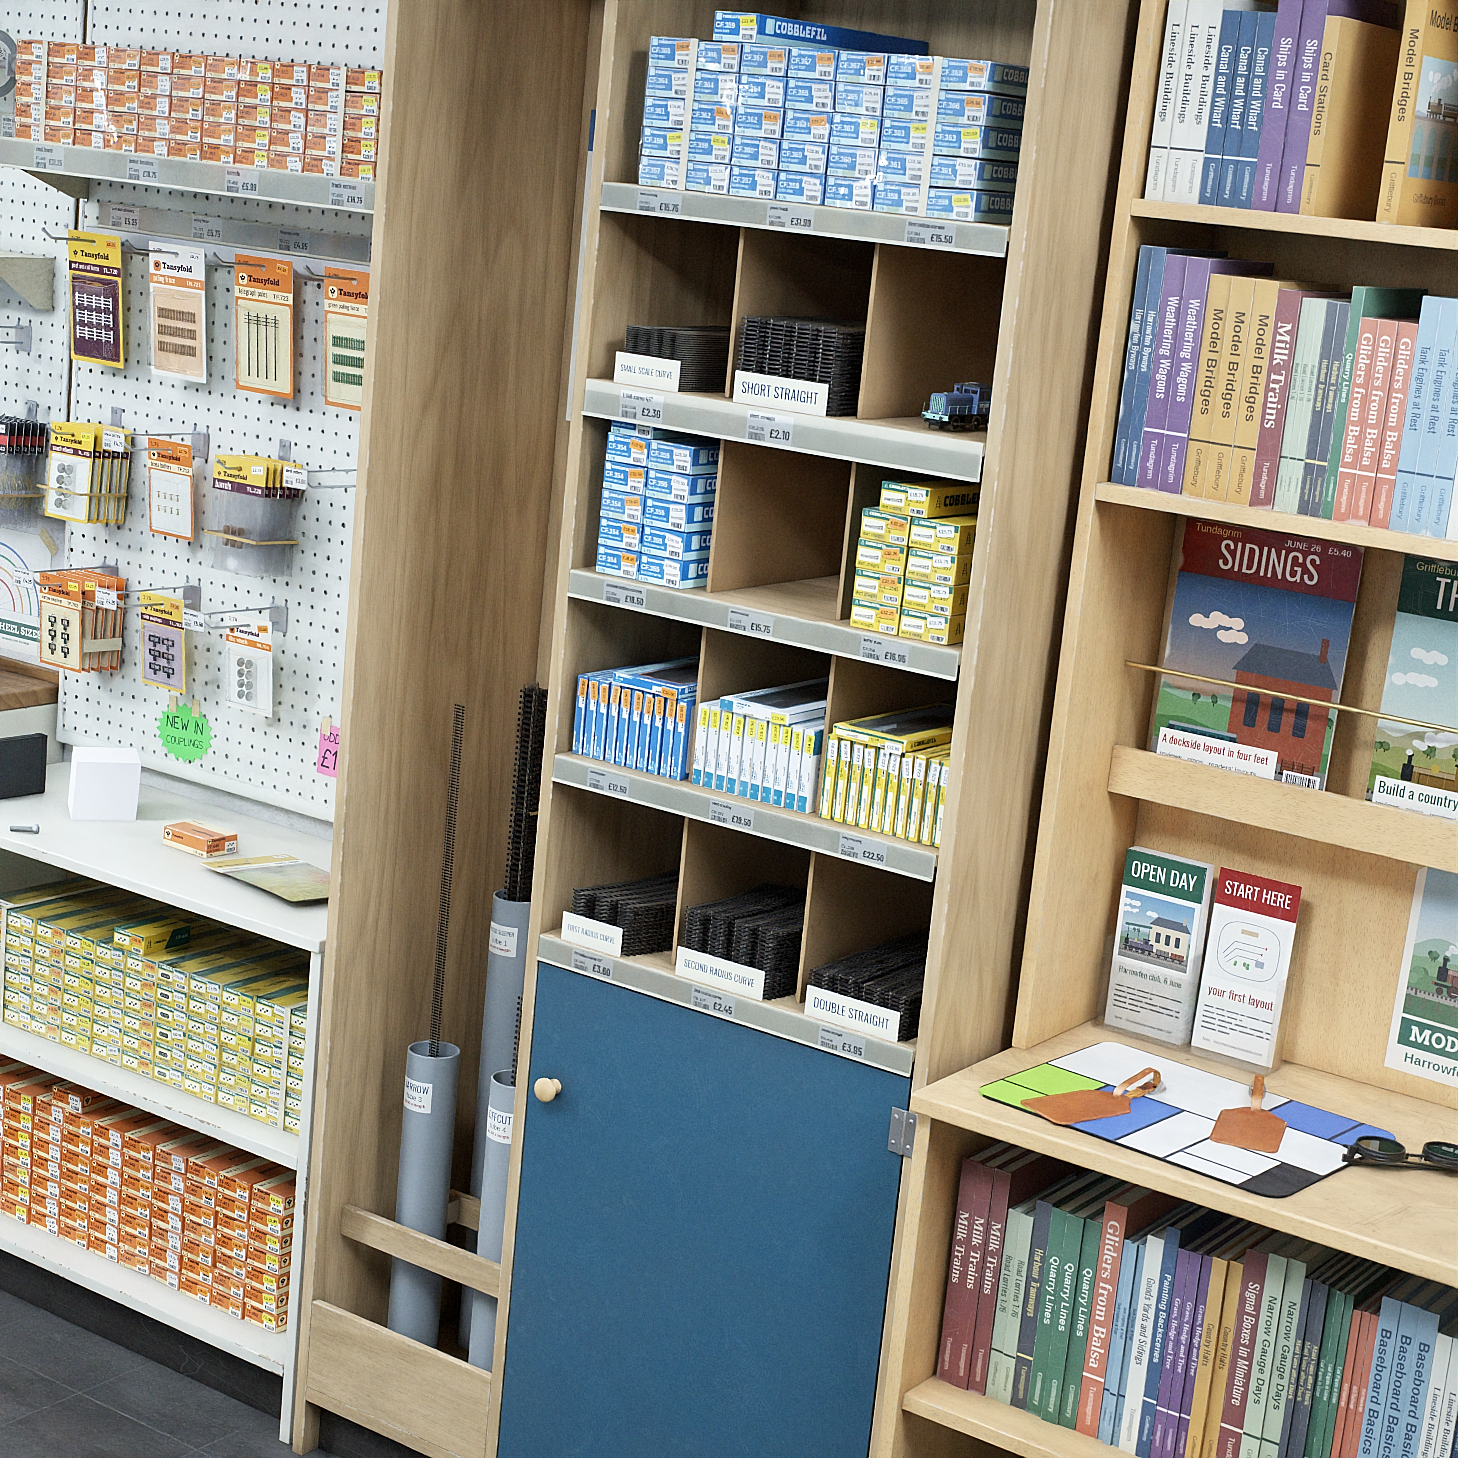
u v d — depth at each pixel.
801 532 3.136
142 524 3.961
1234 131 2.732
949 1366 2.933
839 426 2.842
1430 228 2.609
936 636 2.824
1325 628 2.899
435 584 3.381
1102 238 2.830
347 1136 3.456
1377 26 2.733
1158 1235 2.780
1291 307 2.716
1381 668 2.913
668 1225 3.110
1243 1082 2.947
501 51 3.283
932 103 2.749
